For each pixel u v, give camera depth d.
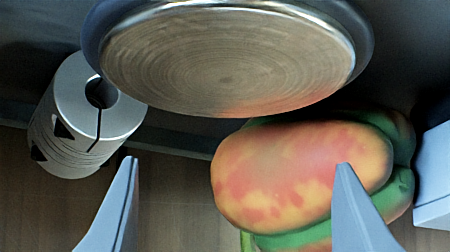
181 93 0.249
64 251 0.371
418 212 0.335
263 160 0.318
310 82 0.246
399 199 0.318
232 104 0.259
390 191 0.316
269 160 0.316
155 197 0.407
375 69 0.328
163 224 0.404
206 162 0.431
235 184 0.324
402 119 0.324
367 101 0.360
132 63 0.230
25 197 0.370
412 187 0.325
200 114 0.272
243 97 0.253
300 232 0.327
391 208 0.318
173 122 0.380
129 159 0.163
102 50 0.226
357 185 0.162
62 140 0.296
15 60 0.310
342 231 0.162
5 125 0.352
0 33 0.287
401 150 0.324
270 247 0.340
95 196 0.390
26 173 0.374
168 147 0.387
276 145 0.316
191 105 0.261
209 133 0.395
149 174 0.410
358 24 0.223
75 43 0.298
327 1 0.211
